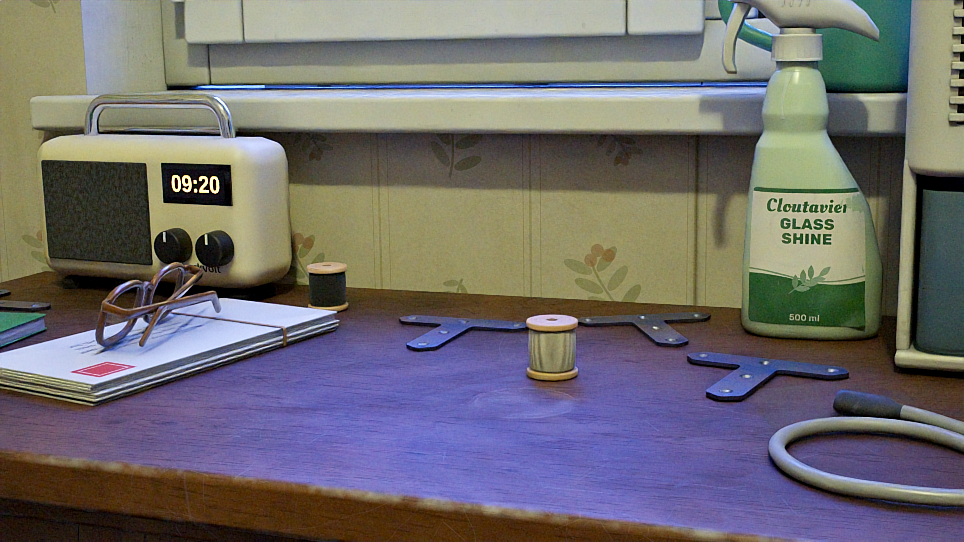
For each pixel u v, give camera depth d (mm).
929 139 702
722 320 889
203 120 1036
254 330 822
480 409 678
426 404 689
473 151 1001
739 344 816
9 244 1175
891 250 905
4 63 1141
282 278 1081
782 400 686
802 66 806
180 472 587
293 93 1061
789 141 808
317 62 1168
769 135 818
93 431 650
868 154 899
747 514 519
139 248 995
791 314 822
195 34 1181
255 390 724
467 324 877
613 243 975
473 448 612
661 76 1061
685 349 805
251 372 765
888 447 603
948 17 687
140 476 593
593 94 926
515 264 1006
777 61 816
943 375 732
